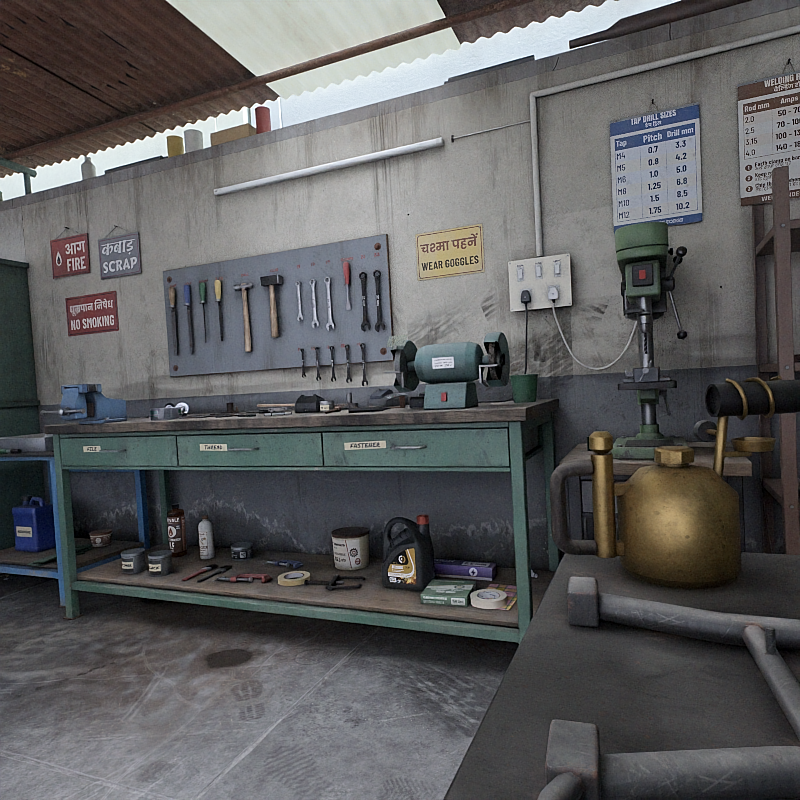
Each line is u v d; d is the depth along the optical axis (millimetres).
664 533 566
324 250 2759
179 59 2706
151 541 3316
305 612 2156
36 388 3612
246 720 1739
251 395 2993
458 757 1512
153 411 2458
